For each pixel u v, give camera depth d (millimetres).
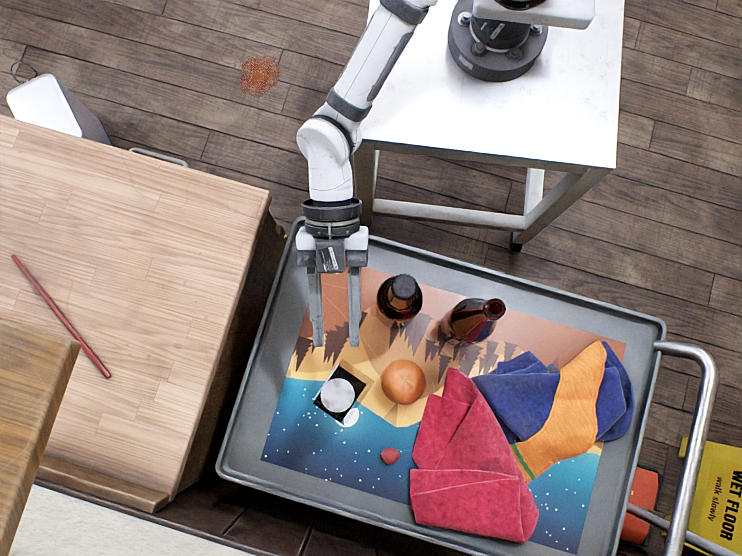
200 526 803
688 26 1861
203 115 1812
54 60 1836
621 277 1746
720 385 1702
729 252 1758
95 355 859
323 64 1837
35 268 881
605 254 1755
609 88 1096
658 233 1765
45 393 436
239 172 1794
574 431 879
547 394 883
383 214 1568
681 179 1789
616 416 880
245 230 891
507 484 863
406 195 1778
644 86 1831
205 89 1824
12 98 1521
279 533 878
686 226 1768
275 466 903
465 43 1058
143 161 906
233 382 1067
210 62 1838
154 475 840
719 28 1860
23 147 908
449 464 884
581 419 884
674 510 821
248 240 889
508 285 944
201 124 1808
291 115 1813
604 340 932
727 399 1696
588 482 901
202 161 1792
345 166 693
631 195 1781
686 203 1778
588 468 904
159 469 841
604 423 876
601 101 1092
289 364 925
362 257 719
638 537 1582
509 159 1098
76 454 844
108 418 851
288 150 1797
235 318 949
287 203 1774
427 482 880
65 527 663
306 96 1822
